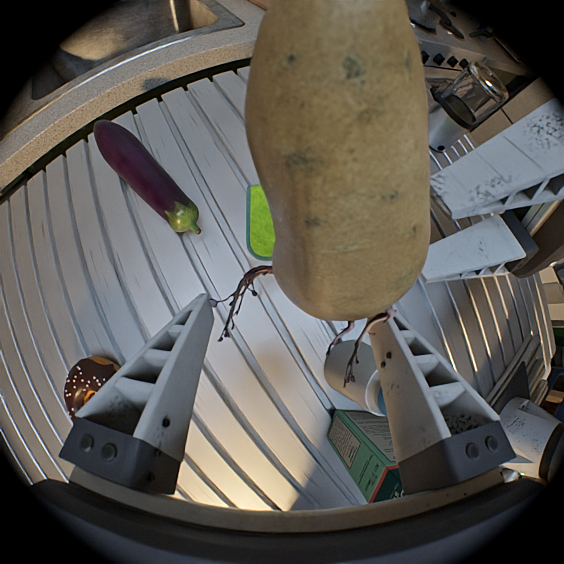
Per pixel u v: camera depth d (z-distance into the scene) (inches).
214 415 8.11
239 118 10.20
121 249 8.25
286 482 8.11
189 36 9.77
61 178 7.96
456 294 10.37
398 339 2.87
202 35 10.08
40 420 6.44
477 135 40.64
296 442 8.43
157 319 8.22
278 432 8.38
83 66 13.12
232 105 10.14
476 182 2.00
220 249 8.88
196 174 9.54
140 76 9.21
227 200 9.13
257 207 9.11
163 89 12.25
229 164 9.36
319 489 8.25
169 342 2.93
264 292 9.42
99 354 7.61
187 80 12.65
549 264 3.01
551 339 12.16
